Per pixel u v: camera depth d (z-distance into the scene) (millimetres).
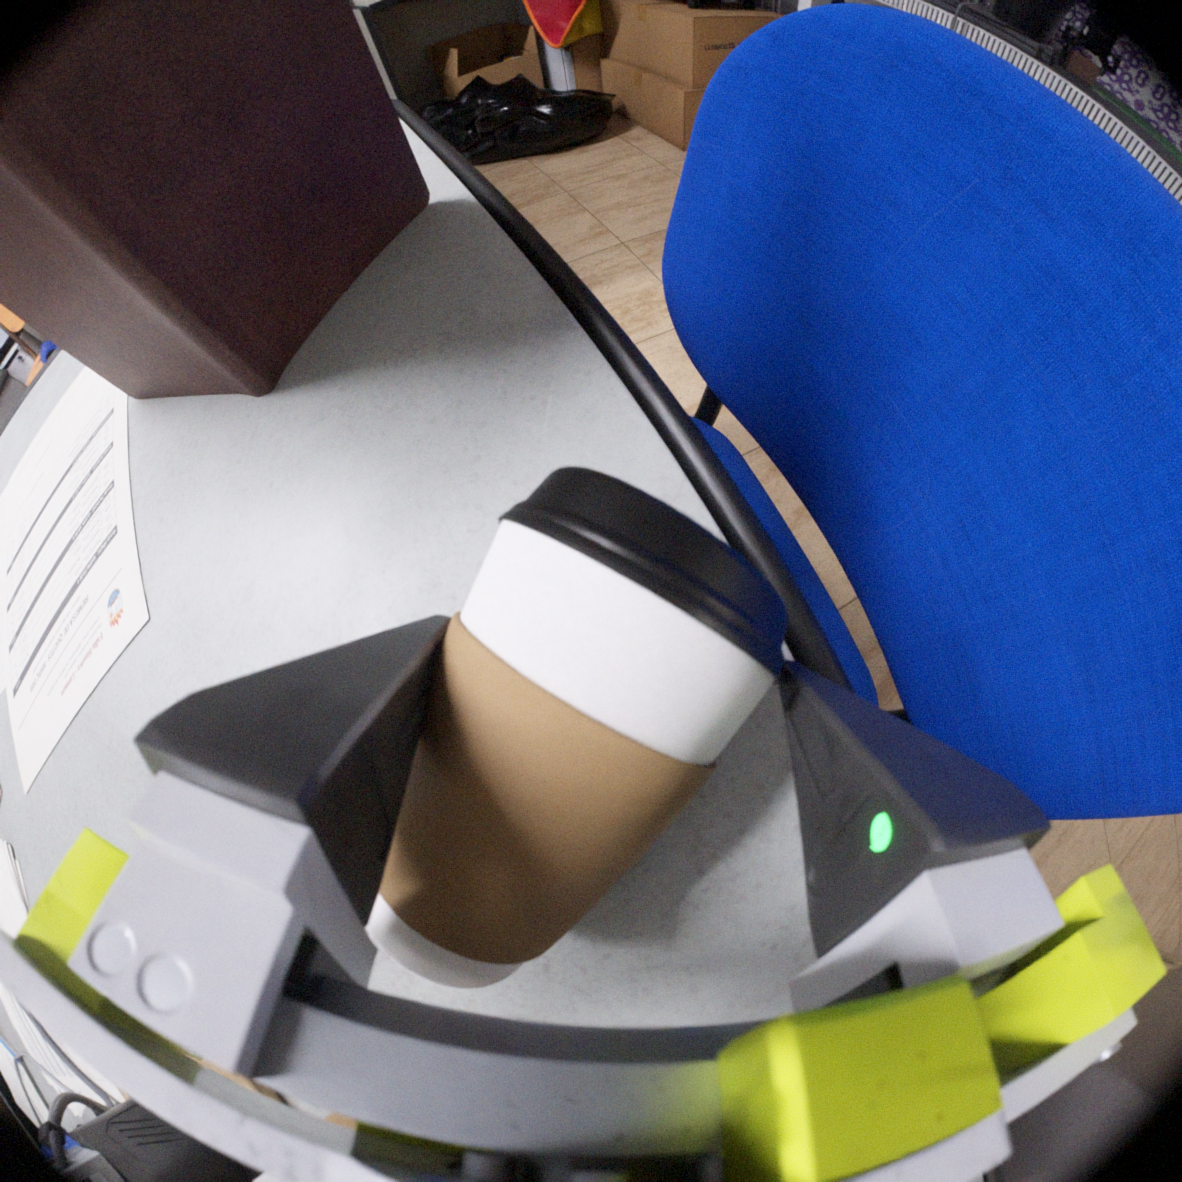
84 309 105
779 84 126
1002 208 93
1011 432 141
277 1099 100
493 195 188
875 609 280
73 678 158
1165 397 69
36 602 176
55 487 196
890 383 193
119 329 122
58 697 157
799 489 310
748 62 125
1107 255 66
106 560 169
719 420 946
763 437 317
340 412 164
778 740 122
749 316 255
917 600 236
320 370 171
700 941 111
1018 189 82
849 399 225
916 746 64
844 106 114
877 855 52
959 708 218
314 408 166
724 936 111
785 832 116
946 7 248
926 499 205
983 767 57
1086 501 116
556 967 114
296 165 118
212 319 128
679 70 927
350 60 98
